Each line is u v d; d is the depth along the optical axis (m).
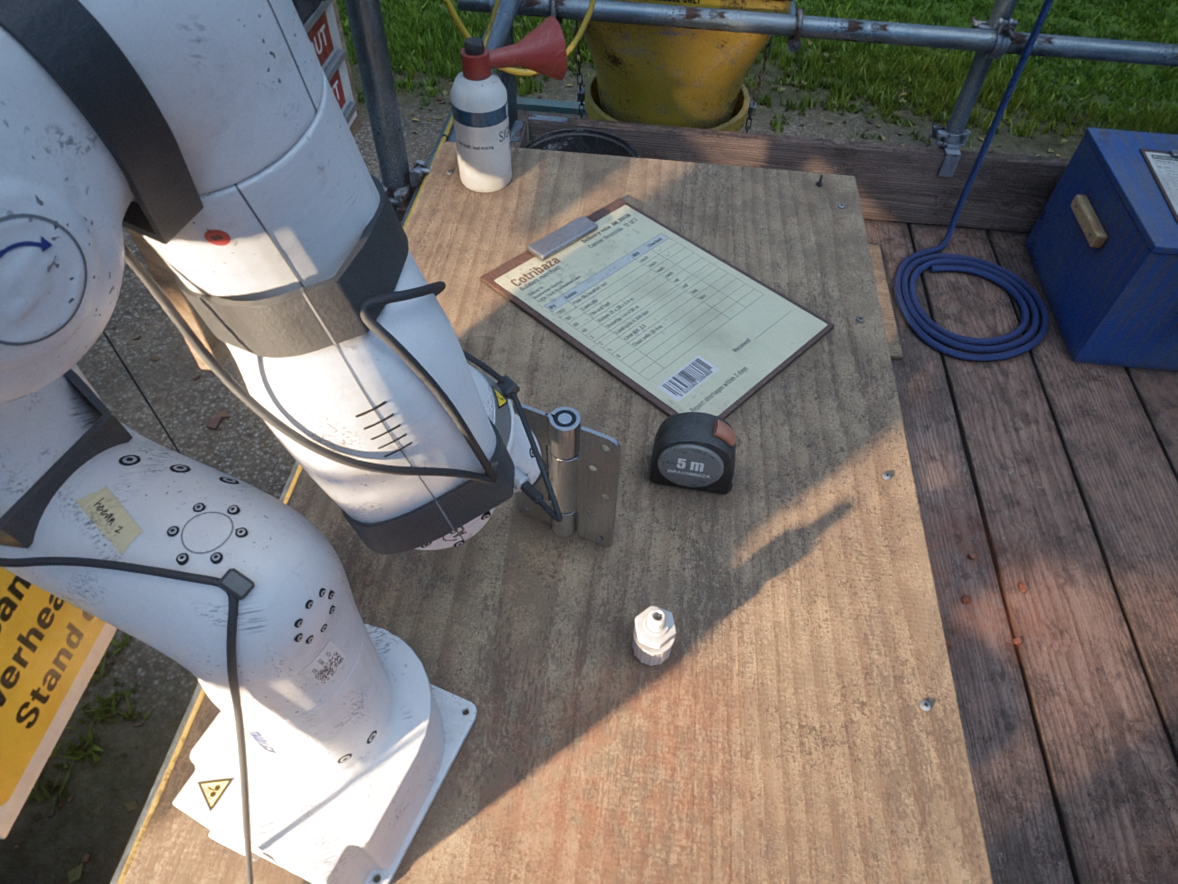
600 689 0.572
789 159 2.207
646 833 0.512
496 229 0.919
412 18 8.554
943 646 0.603
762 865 0.502
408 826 0.496
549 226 0.927
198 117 0.206
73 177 0.179
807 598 0.625
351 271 0.261
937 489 1.703
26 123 0.168
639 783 0.531
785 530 0.666
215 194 0.229
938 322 2.052
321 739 0.409
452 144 1.034
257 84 0.214
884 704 0.572
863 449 0.726
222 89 0.206
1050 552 1.611
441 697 0.559
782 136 2.186
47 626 0.487
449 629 0.598
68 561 0.309
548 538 0.652
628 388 0.764
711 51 2.093
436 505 0.343
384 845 0.463
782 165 2.223
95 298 0.193
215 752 0.462
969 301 2.110
